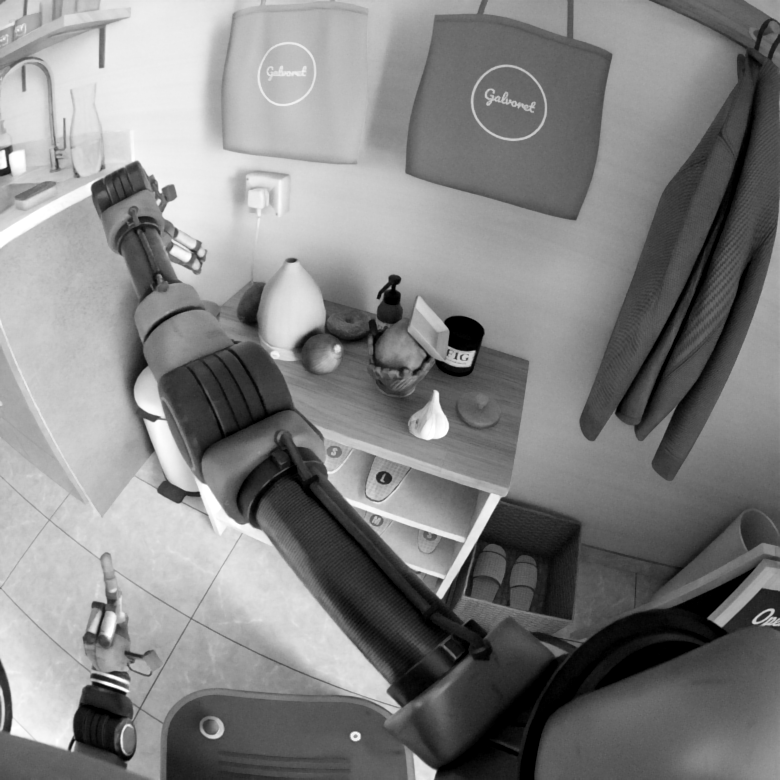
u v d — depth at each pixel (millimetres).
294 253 921
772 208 426
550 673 213
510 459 696
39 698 676
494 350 905
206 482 322
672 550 1104
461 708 192
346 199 808
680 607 686
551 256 747
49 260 741
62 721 656
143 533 1139
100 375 1023
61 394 893
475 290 843
